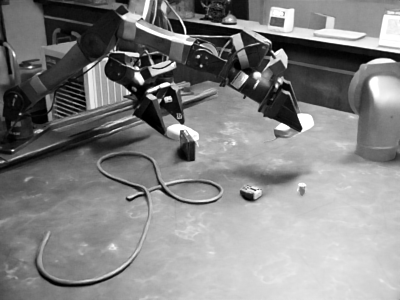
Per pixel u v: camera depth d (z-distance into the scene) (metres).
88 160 1.341
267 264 0.925
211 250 0.965
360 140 1.351
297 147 1.421
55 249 0.968
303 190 1.156
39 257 0.931
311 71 2.412
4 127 3.793
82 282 0.867
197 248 0.971
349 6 3.808
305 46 2.396
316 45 2.278
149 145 1.434
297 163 1.324
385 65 1.312
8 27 3.619
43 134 1.409
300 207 1.114
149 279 0.886
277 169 1.291
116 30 1.248
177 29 2.912
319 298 0.840
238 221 1.061
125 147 1.421
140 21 1.198
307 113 1.682
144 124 1.588
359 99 1.333
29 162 1.317
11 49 3.141
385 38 2.119
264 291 0.856
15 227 1.040
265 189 1.192
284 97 1.142
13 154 1.284
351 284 0.873
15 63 3.156
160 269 0.912
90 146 1.427
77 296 0.845
